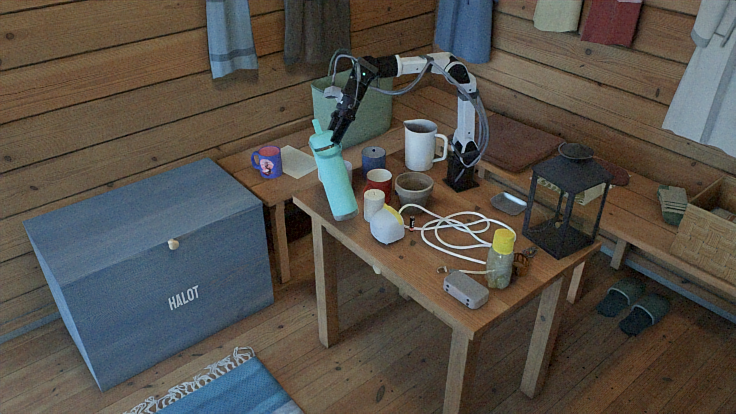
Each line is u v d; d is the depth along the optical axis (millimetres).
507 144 2482
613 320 2291
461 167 1813
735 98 1884
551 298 1739
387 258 1575
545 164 1515
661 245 1957
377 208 1680
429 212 1709
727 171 2092
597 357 2138
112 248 1869
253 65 2250
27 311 2214
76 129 2031
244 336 2227
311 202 1800
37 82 1885
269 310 2342
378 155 1919
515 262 1560
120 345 1972
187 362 2124
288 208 2834
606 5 2125
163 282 1971
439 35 2809
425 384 2040
